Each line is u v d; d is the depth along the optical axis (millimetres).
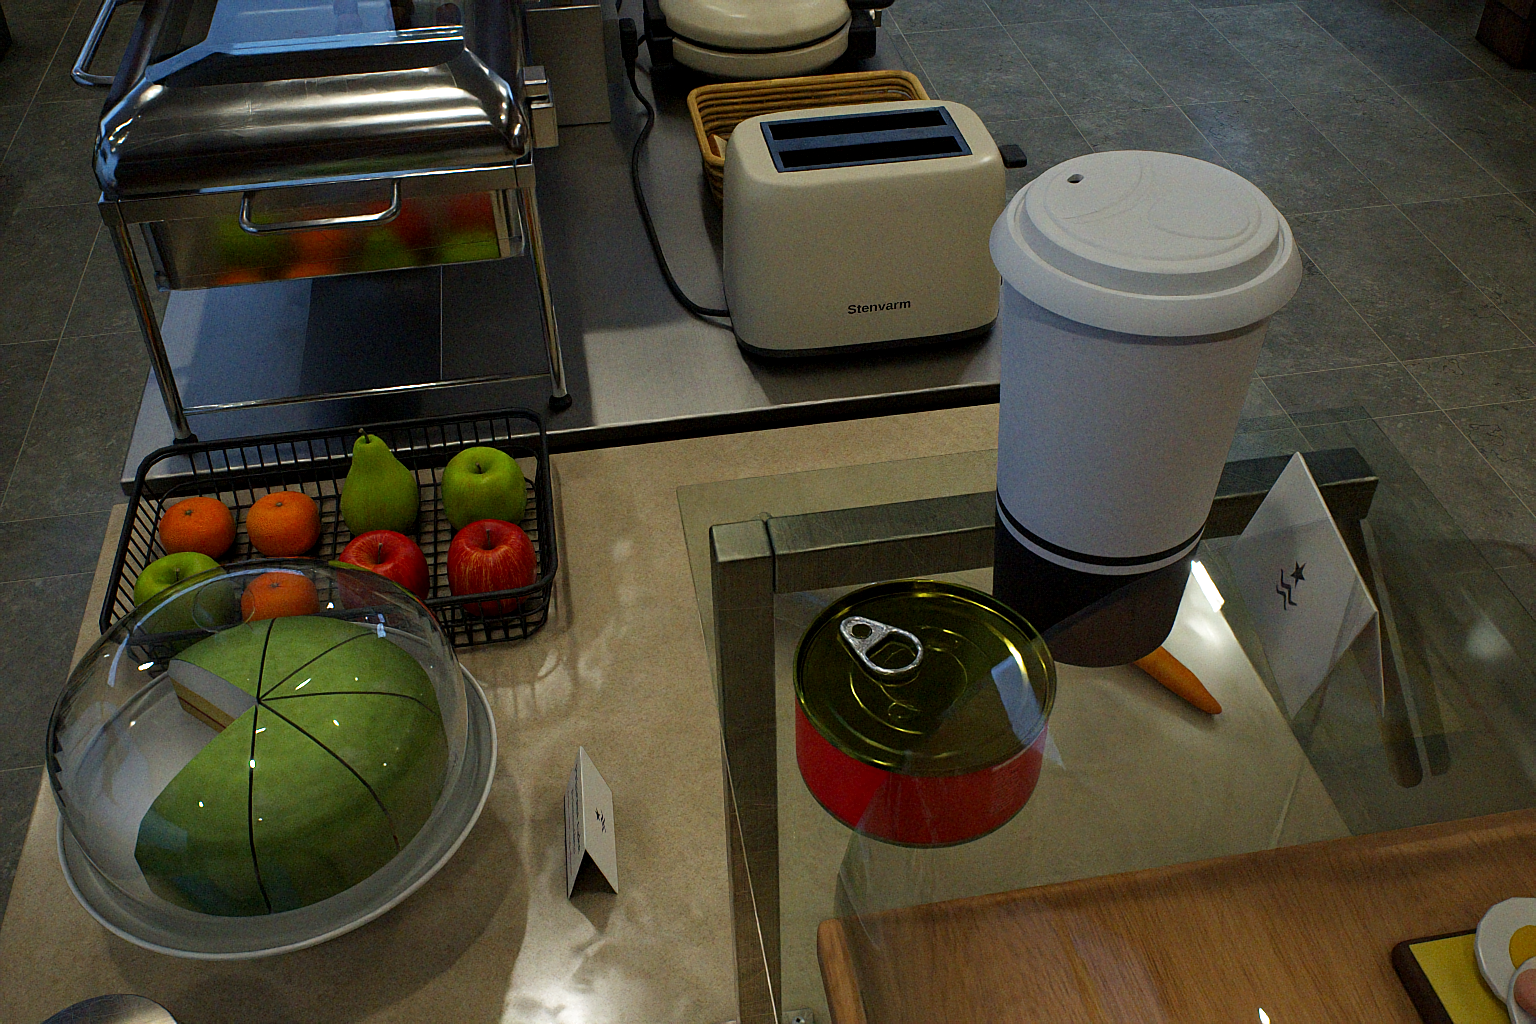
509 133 1206
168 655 1142
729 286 1452
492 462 1219
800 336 1415
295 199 1207
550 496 1178
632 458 1324
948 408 1434
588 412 1377
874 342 1432
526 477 1305
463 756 948
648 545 1234
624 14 2103
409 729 894
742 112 1764
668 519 1259
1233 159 3663
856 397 1393
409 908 964
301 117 1175
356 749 870
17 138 3813
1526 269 3256
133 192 1179
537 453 1382
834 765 465
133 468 1319
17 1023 904
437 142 1198
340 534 1248
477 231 1272
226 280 1260
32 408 2910
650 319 1497
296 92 1183
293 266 1263
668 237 1622
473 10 1304
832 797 476
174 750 955
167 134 1164
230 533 1208
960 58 4139
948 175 1338
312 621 957
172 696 991
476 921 956
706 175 1731
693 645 1145
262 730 872
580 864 946
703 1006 908
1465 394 2902
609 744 1069
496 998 914
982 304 1436
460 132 1198
